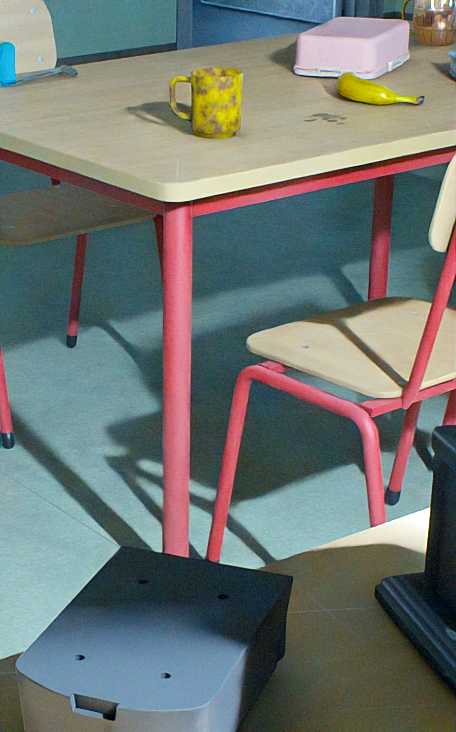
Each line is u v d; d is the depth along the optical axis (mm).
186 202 2195
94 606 821
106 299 3723
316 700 846
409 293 3725
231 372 3276
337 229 4225
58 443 2955
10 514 2684
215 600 826
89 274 3902
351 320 2404
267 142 2339
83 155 2285
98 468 2850
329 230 4218
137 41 6397
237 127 2370
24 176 4805
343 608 935
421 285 3778
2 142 2436
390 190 3391
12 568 2507
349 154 2287
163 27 6446
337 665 878
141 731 736
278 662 881
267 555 2534
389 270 3890
